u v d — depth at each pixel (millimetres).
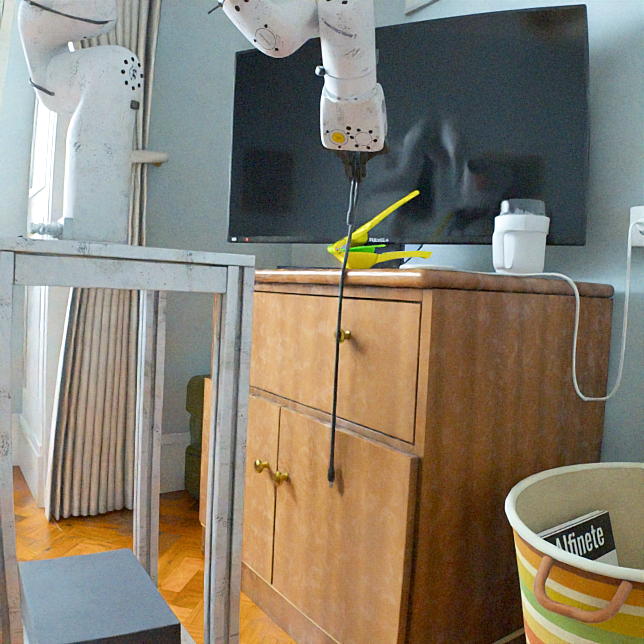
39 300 1843
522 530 714
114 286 688
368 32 756
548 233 1132
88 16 780
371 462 963
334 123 880
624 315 1074
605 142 1225
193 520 1803
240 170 1541
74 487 1746
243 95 1534
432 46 1293
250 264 779
